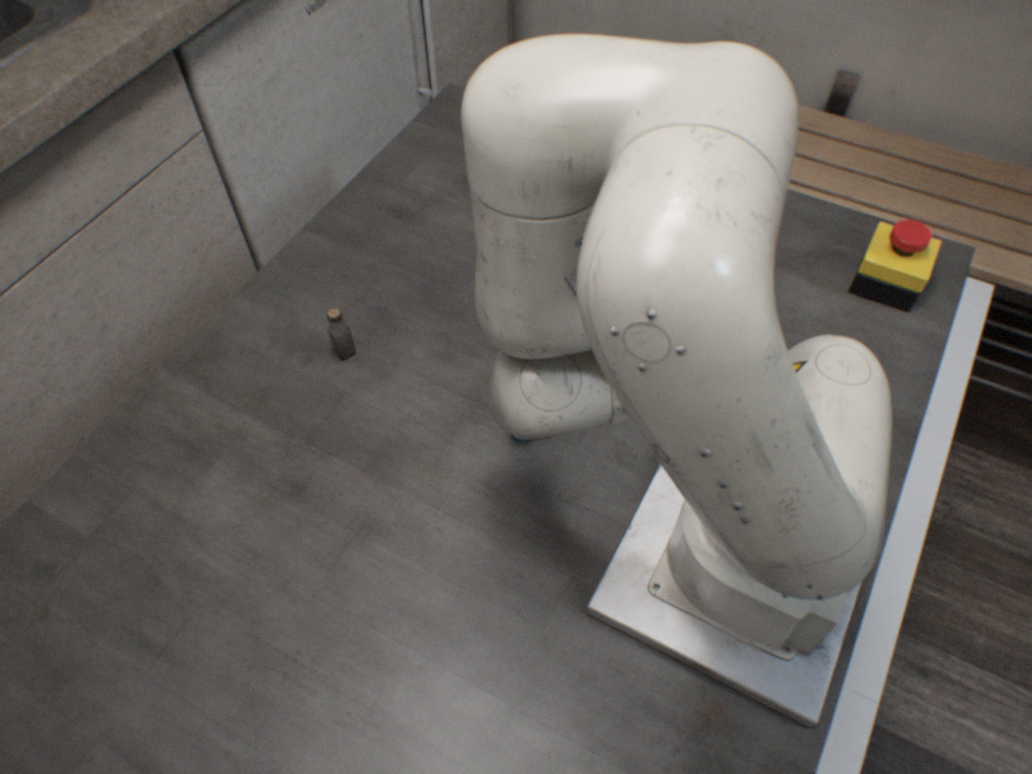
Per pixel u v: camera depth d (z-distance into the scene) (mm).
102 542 740
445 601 701
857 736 633
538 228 414
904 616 1433
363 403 828
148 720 647
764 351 312
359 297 915
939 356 851
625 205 312
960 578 1473
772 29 1547
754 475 353
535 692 654
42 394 1042
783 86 360
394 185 1029
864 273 876
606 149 370
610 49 366
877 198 1416
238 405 829
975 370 1753
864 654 671
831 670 645
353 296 916
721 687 654
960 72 1441
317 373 852
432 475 776
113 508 761
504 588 707
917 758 1296
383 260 949
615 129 362
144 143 1033
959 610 1438
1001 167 1460
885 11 1427
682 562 654
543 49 375
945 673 1374
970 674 1372
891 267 855
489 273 461
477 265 477
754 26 1560
